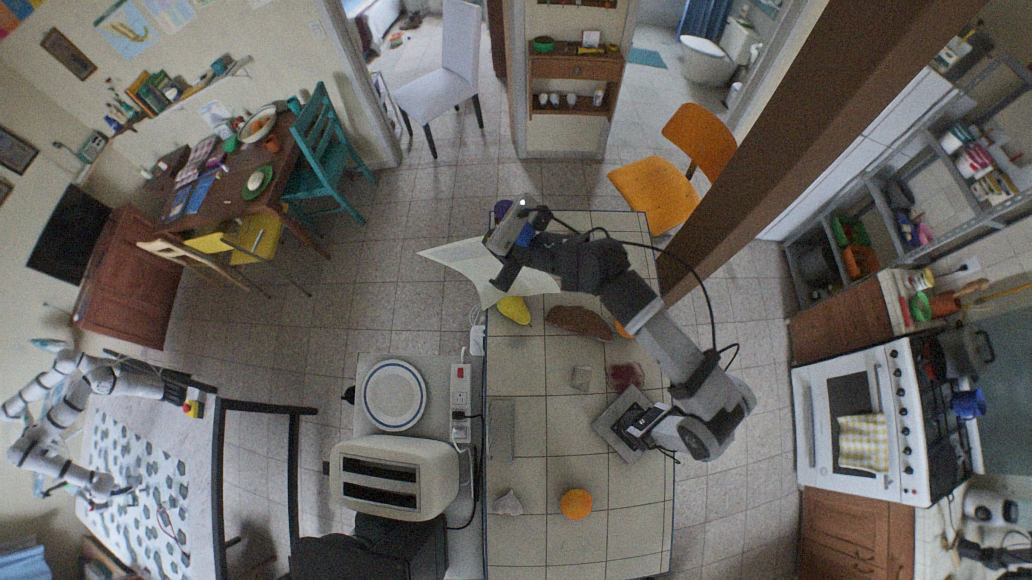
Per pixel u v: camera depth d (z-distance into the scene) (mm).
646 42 2911
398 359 805
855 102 317
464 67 1790
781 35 1010
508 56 1553
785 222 1631
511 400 736
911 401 636
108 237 1219
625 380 745
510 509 600
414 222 2012
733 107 1636
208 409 825
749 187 709
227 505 1299
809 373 1331
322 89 1314
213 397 844
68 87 654
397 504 517
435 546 534
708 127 1135
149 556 537
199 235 1565
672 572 1181
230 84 1213
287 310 1818
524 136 1971
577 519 581
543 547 601
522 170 2136
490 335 799
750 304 1735
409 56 2863
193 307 1851
